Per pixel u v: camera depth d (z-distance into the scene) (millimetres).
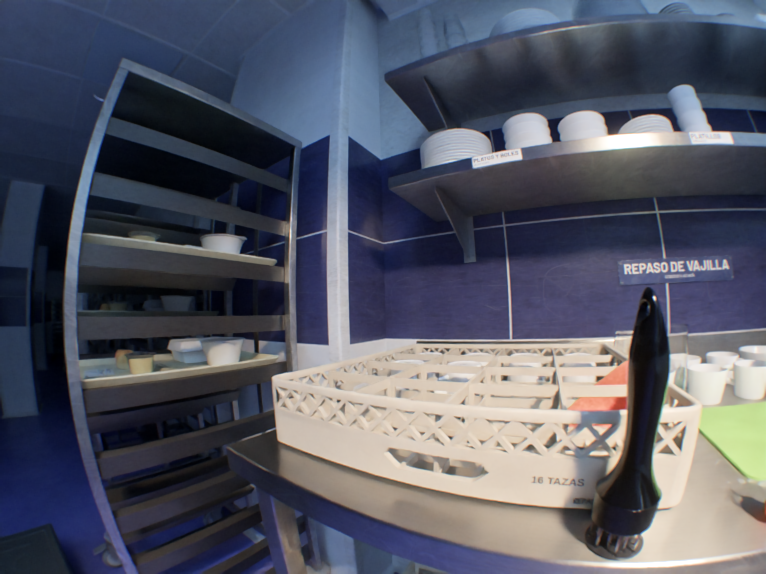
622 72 480
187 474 754
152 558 366
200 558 839
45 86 792
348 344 810
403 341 953
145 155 671
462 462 289
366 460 299
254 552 592
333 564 807
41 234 3010
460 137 608
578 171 498
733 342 415
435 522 211
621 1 492
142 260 460
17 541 304
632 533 117
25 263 1710
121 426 804
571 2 595
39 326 3481
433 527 204
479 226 827
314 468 314
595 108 622
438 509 230
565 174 520
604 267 642
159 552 391
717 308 463
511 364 604
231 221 647
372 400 296
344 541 774
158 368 584
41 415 1714
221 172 888
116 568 598
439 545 186
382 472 288
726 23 178
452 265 871
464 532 193
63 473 1053
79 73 871
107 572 554
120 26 726
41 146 1274
